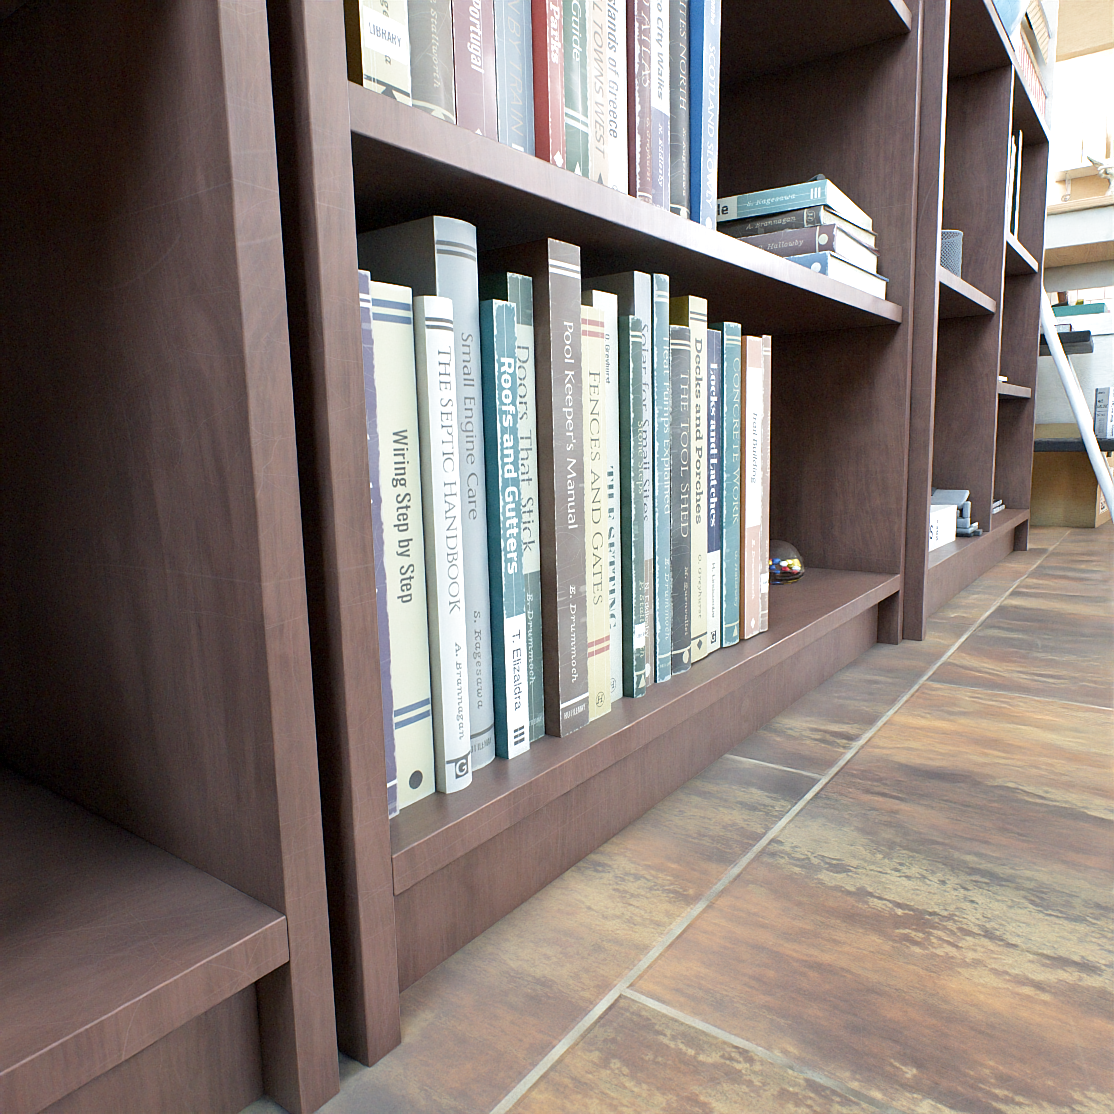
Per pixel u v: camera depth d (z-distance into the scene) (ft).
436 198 1.378
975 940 1.421
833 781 2.075
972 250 4.413
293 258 1.038
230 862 1.100
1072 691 2.724
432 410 1.290
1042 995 1.281
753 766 2.180
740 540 2.291
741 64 3.282
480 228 1.584
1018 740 2.314
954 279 3.571
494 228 1.586
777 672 2.533
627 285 1.786
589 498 1.649
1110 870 1.632
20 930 1.015
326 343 1.026
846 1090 1.106
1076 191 17.510
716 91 1.947
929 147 3.156
